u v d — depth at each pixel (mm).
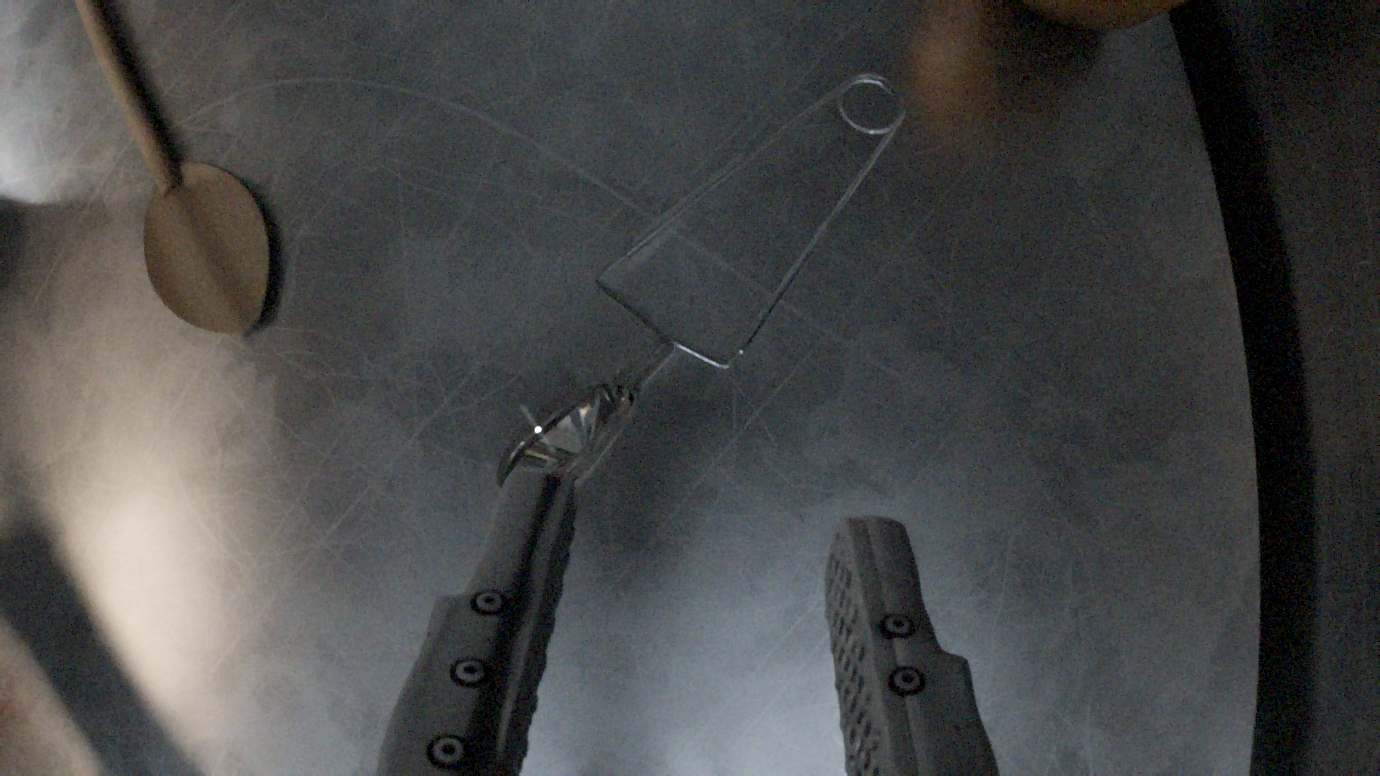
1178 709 257
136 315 255
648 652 251
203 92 270
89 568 240
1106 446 270
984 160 284
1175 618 262
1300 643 260
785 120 281
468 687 96
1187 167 291
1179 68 299
